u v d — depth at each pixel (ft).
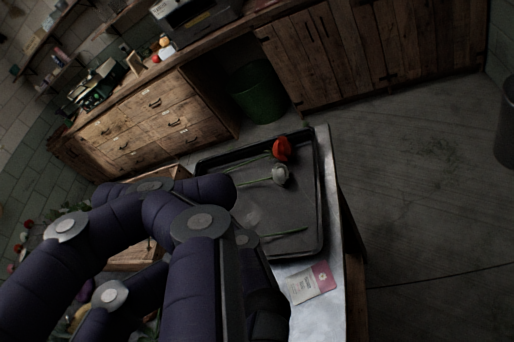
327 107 6.421
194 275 0.214
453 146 4.274
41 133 8.379
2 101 7.029
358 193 4.839
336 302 1.354
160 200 0.327
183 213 0.299
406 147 4.806
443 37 4.220
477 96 4.468
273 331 0.306
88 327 0.310
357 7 4.107
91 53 6.867
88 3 5.862
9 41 6.571
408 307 3.359
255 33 4.789
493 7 3.384
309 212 1.748
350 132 5.716
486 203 3.466
